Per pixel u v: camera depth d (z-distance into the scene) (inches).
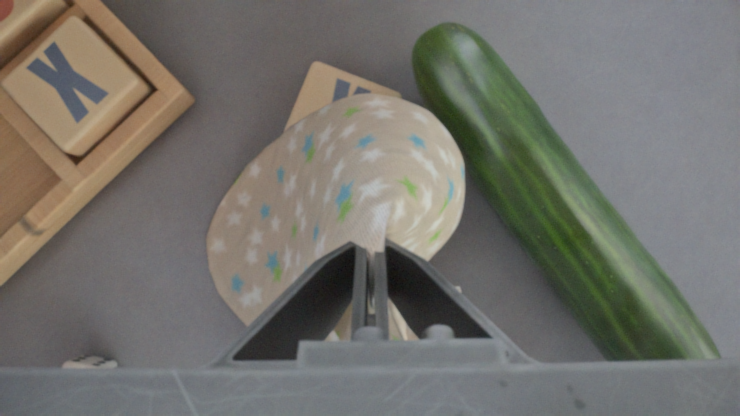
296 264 6.83
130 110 7.78
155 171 8.26
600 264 6.77
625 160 8.51
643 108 8.61
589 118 8.56
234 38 8.52
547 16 8.73
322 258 4.13
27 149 7.84
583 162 8.48
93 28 8.07
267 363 3.35
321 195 5.93
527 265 8.28
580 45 8.69
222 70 8.46
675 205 8.45
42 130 7.62
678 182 8.49
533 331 8.17
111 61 7.38
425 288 4.11
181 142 8.32
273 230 7.64
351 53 8.56
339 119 6.60
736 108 8.66
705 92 8.67
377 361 2.09
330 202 5.52
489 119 6.98
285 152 7.51
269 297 7.55
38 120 7.27
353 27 8.60
